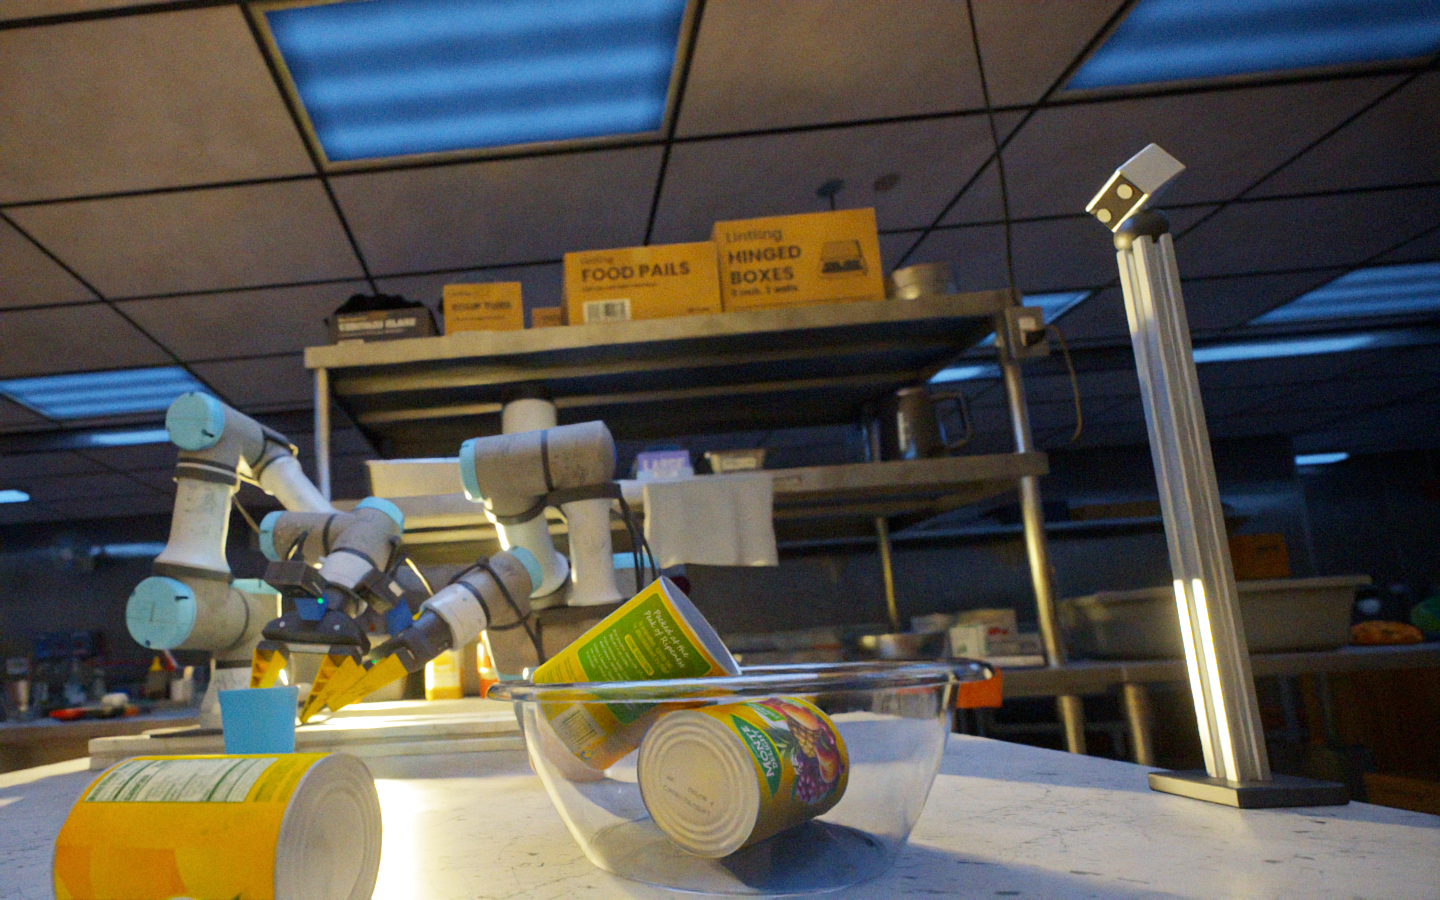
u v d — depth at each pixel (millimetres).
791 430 4789
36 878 375
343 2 1708
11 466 4612
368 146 2188
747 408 2299
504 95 2023
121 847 241
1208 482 415
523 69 1938
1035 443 5441
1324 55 2046
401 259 2777
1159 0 1837
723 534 1543
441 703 1545
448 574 5867
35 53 1797
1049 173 2483
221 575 826
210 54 1828
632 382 2030
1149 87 2117
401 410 2141
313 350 1704
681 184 2430
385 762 787
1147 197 432
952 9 1819
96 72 1862
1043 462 1564
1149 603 1652
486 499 774
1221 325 3815
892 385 2103
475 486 753
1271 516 5515
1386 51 2045
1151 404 436
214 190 2331
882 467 1585
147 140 2102
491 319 1825
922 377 2047
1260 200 2708
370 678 591
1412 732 2821
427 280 2938
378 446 2447
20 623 6048
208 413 798
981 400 4405
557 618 744
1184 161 2461
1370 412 5127
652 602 363
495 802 515
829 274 1718
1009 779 492
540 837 402
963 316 1624
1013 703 5468
